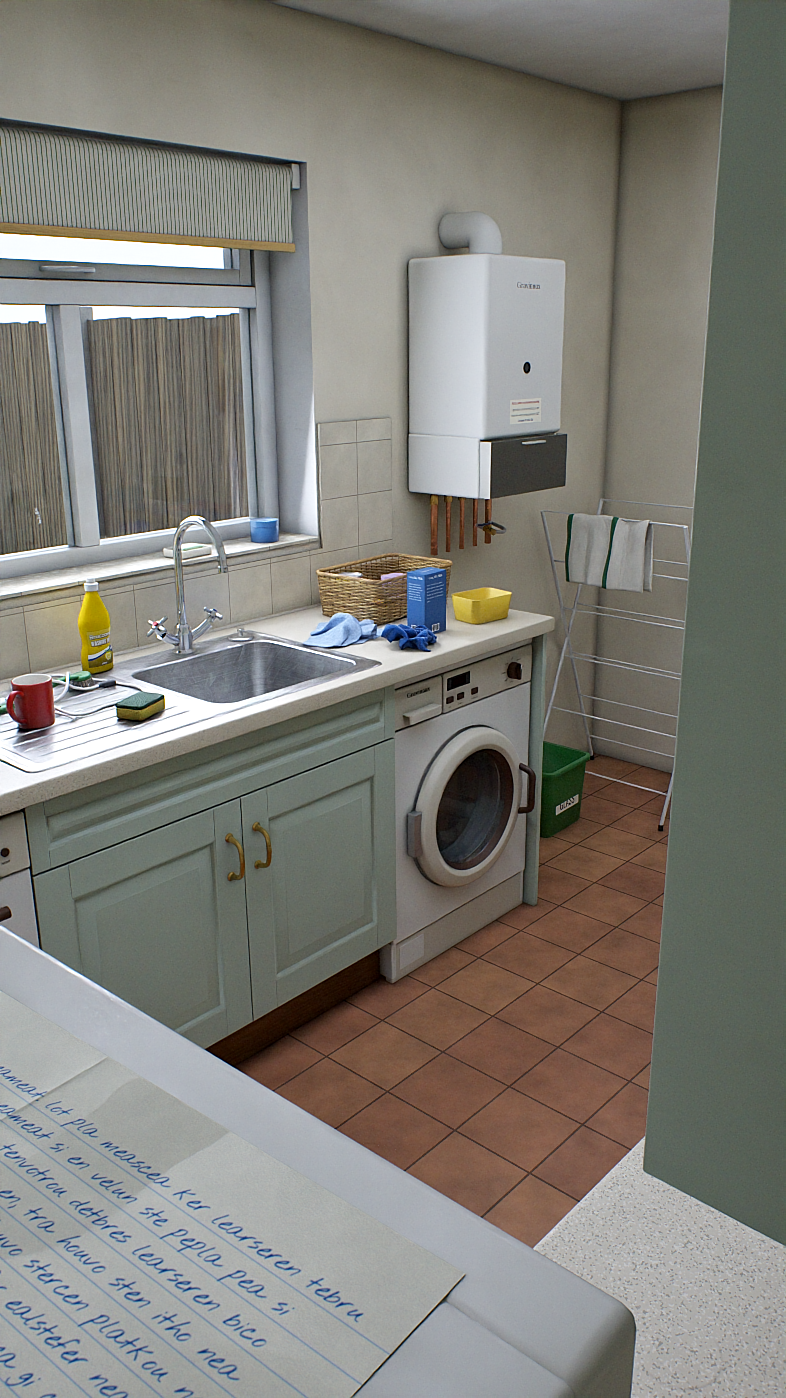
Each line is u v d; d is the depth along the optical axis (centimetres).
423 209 325.1
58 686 251.0
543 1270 23.0
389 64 303.7
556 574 406.9
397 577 300.2
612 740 455.1
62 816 205.8
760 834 25.4
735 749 25.3
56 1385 20.4
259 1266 23.1
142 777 217.1
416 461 339.2
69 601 262.3
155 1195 25.1
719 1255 93.2
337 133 295.0
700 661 25.4
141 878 222.9
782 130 21.4
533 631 302.7
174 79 255.6
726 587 24.5
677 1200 99.2
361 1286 22.6
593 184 384.8
